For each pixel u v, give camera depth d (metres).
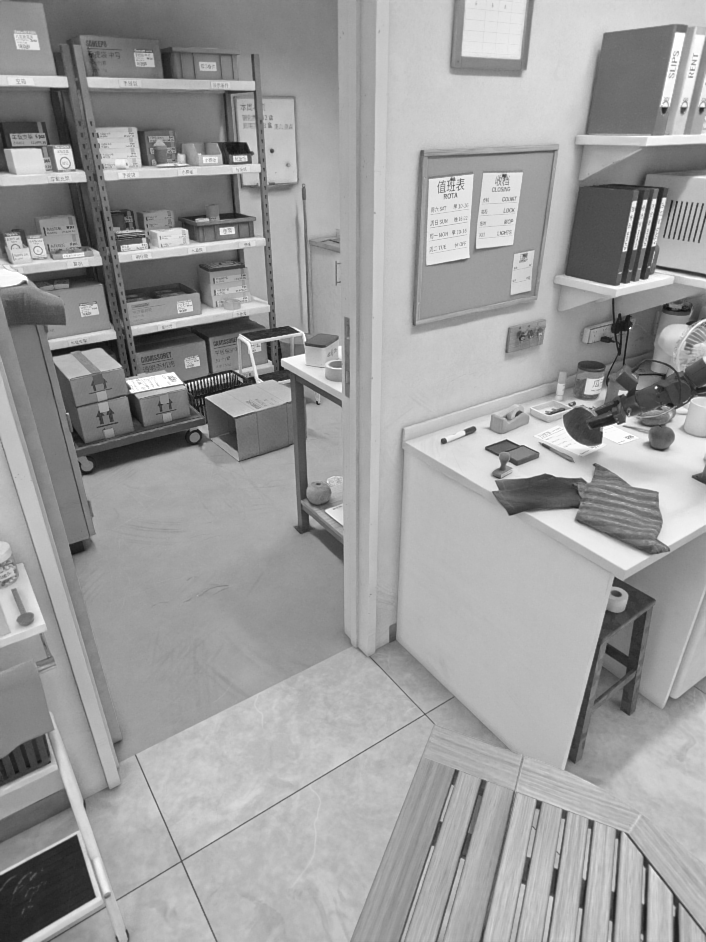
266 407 3.414
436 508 1.821
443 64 1.431
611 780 1.766
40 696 1.171
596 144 1.704
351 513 1.958
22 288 2.186
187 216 3.992
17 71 2.983
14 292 2.170
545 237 1.823
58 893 1.314
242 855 1.594
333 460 3.443
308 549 2.730
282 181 4.327
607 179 1.892
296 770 1.802
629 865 0.860
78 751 1.651
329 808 1.701
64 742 1.613
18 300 2.177
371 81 1.355
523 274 1.840
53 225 3.521
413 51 1.377
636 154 1.919
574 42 1.613
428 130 1.479
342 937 1.432
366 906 0.818
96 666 1.726
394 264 1.581
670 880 0.843
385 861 0.868
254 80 3.547
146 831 1.651
